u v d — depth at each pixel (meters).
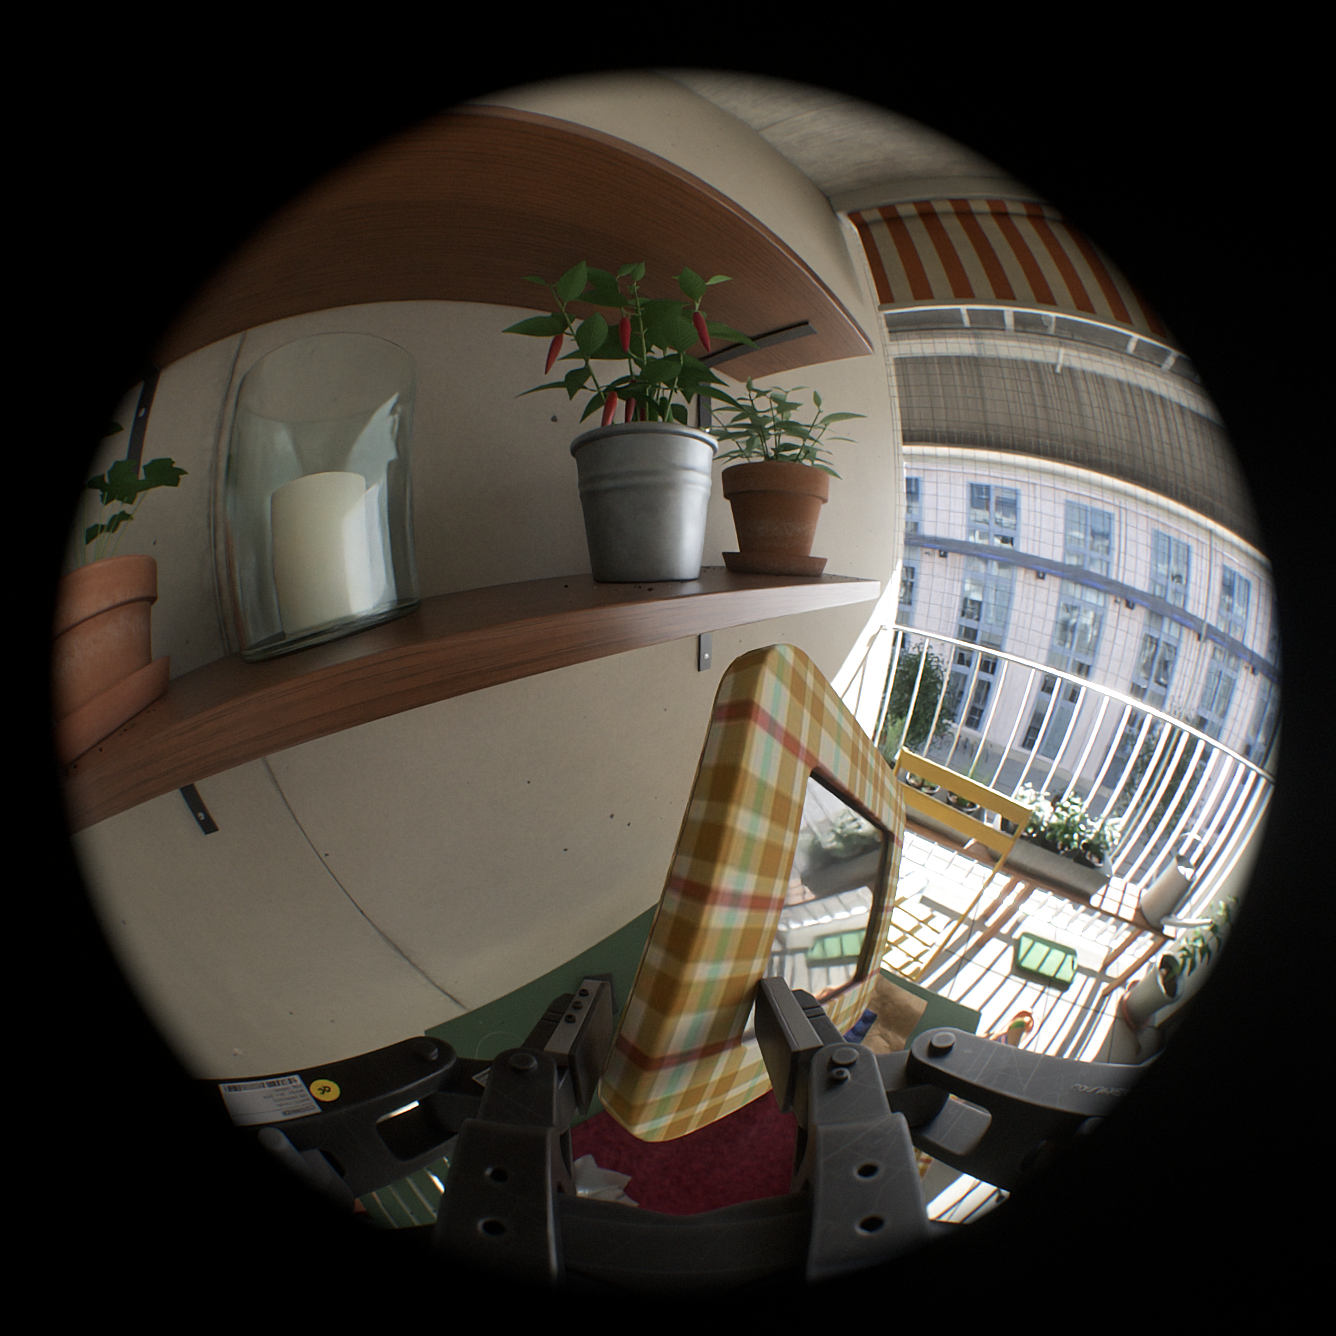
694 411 0.375
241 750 0.053
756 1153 0.132
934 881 1.113
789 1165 0.105
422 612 0.161
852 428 0.674
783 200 0.255
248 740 0.055
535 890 0.424
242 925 0.124
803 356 0.299
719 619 0.183
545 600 0.160
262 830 0.166
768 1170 0.104
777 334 0.256
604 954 0.435
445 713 0.295
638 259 0.146
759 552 0.332
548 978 0.384
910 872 1.127
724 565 0.493
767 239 0.110
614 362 0.284
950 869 1.145
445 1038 0.250
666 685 0.483
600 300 0.154
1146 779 0.338
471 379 0.206
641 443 0.179
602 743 0.436
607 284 0.153
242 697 0.052
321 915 0.212
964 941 0.791
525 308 0.197
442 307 0.148
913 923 0.611
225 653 0.129
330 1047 0.174
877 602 1.050
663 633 0.160
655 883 0.615
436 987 0.332
